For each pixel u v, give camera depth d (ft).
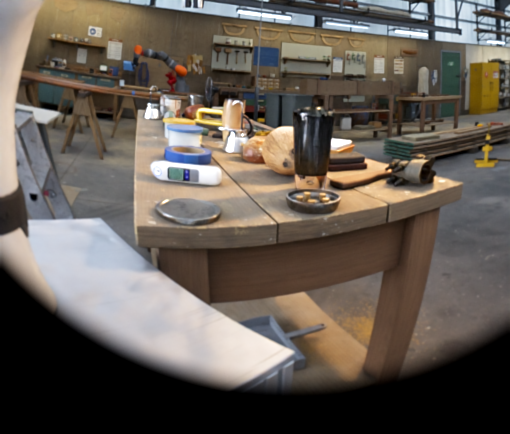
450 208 7.406
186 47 24.016
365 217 1.599
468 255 4.640
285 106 15.793
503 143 15.427
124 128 17.292
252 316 2.535
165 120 3.336
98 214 5.708
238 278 1.418
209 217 1.323
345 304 3.594
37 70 17.478
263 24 26.741
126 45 22.250
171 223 1.245
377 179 2.165
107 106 20.712
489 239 5.109
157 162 1.896
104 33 21.728
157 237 1.176
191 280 1.253
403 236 1.869
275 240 1.383
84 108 10.343
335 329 2.322
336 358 1.823
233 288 1.391
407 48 32.120
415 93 29.825
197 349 0.601
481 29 35.259
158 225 1.200
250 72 25.164
